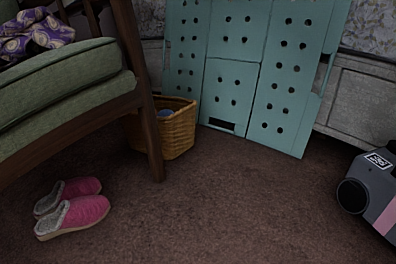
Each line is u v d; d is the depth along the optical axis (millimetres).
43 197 733
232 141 769
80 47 328
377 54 339
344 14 319
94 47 334
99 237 622
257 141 737
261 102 645
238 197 602
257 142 739
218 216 578
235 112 739
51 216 672
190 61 744
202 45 668
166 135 675
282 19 436
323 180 576
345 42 377
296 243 483
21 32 338
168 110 682
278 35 474
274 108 624
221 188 635
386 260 395
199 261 516
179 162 746
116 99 447
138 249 571
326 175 585
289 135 634
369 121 483
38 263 618
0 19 441
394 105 394
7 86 294
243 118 729
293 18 414
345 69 443
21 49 331
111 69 384
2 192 909
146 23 789
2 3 414
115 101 449
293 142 636
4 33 328
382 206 382
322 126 629
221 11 540
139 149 824
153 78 1062
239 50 589
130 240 593
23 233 708
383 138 477
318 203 532
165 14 679
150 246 569
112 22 883
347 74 446
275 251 485
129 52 398
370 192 401
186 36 686
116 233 617
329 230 479
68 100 387
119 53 372
